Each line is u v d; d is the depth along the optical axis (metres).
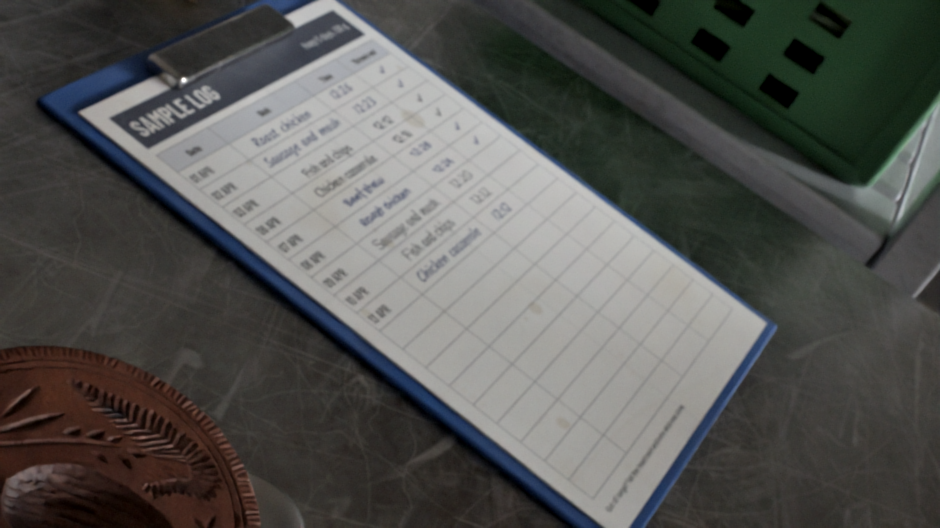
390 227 0.698
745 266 0.826
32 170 0.626
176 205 0.644
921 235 0.931
